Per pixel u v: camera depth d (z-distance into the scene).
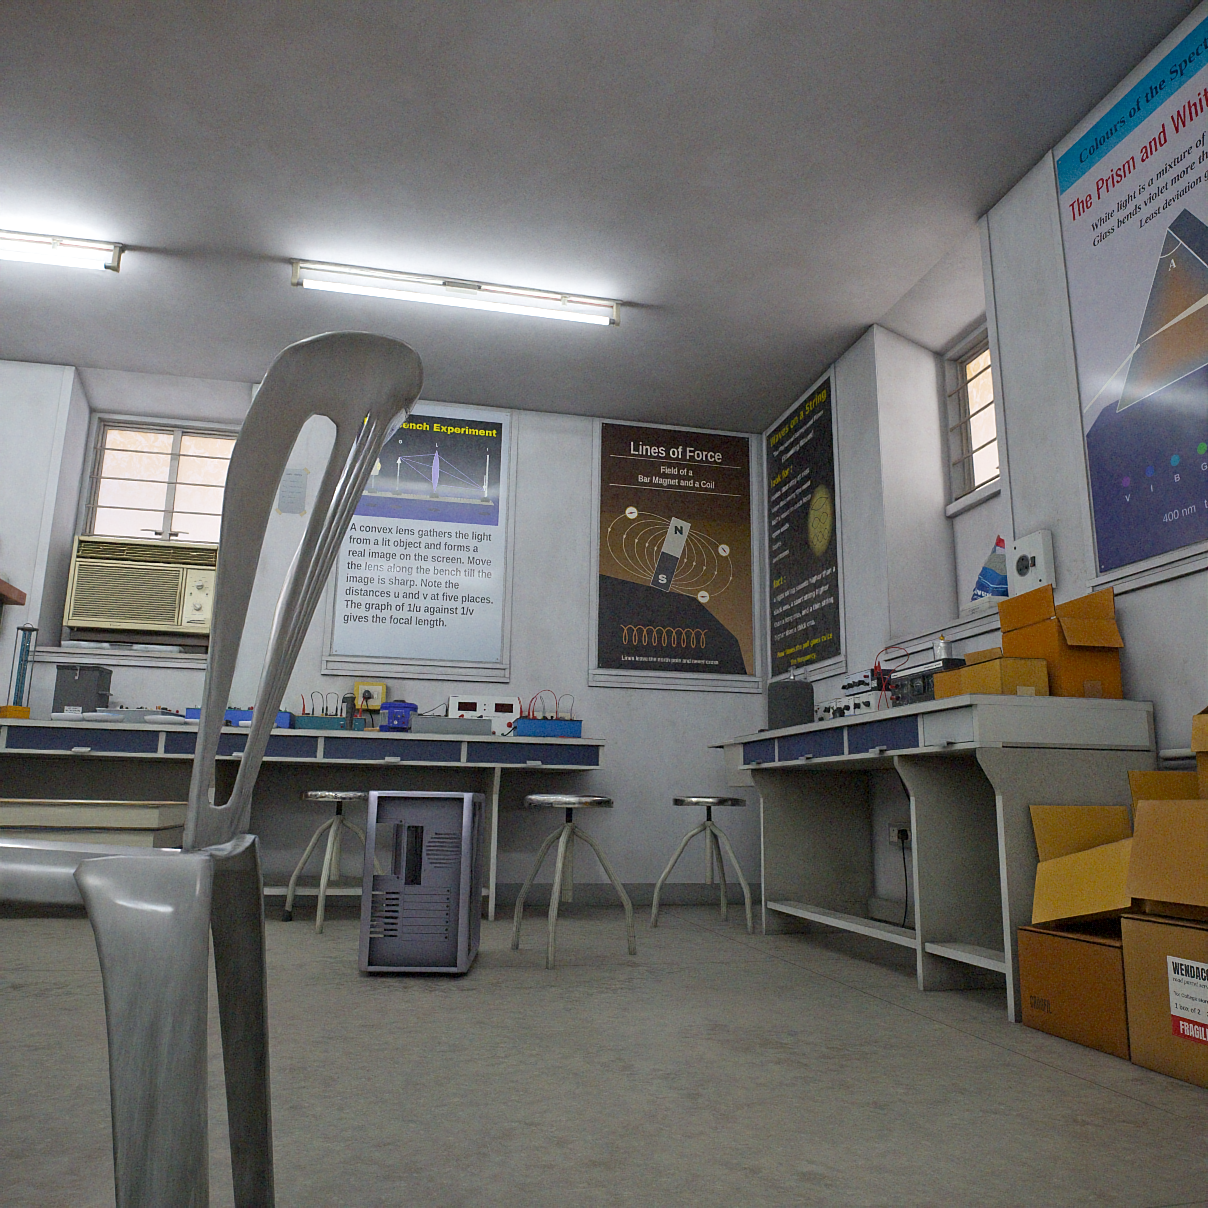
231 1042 0.985
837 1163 1.226
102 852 0.624
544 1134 1.323
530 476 4.712
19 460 4.207
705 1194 1.123
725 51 2.459
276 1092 1.484
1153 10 2.282
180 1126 0.564
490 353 4.173
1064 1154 1.257
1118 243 2.498
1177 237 2.297
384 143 2.832
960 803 2.537
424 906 2.543
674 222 3.205
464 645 4.471
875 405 3.794
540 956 2.882
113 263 3.341
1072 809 2.165
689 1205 1.091
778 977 2.584
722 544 4.858
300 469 4.472
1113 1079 1.612
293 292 3.685
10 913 3.560
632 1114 1.416
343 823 3.565
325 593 4.384
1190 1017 1.589
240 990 0.993
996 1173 1.192
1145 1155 1.250
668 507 4.834
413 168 2.946
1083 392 2.606
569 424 4.812
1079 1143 1.299
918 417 3.805
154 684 4.146
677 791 4.556
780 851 3.520
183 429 4.736
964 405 3.825
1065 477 2.668
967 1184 1.156
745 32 2.395
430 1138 1.297
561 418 4.809
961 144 2.787
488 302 3.602
